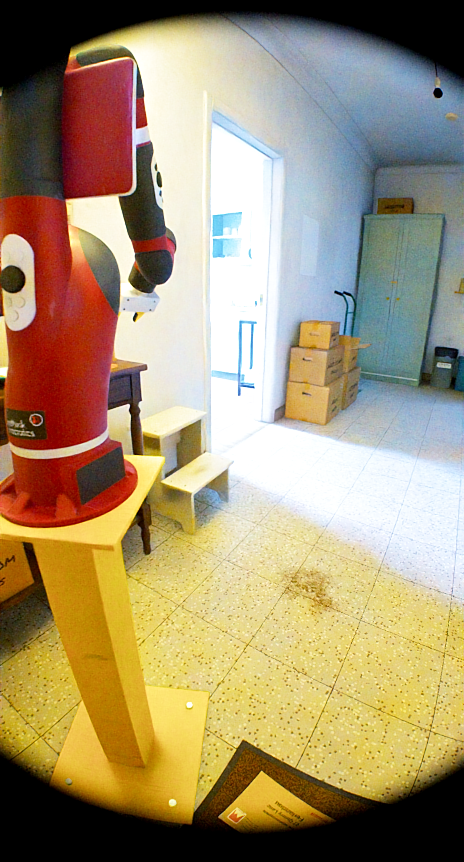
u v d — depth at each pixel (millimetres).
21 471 455
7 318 403
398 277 4244
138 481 557
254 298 4628
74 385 437
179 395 2010
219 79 1703
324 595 1354
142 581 1399
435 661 1069
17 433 433
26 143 343
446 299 4482
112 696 647
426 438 2884
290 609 1290
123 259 1500
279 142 2339
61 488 460
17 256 379
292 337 3183
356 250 4329
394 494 2062
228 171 4297
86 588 542
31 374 415
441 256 4361
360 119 3105
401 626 1209
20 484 464
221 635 1180
